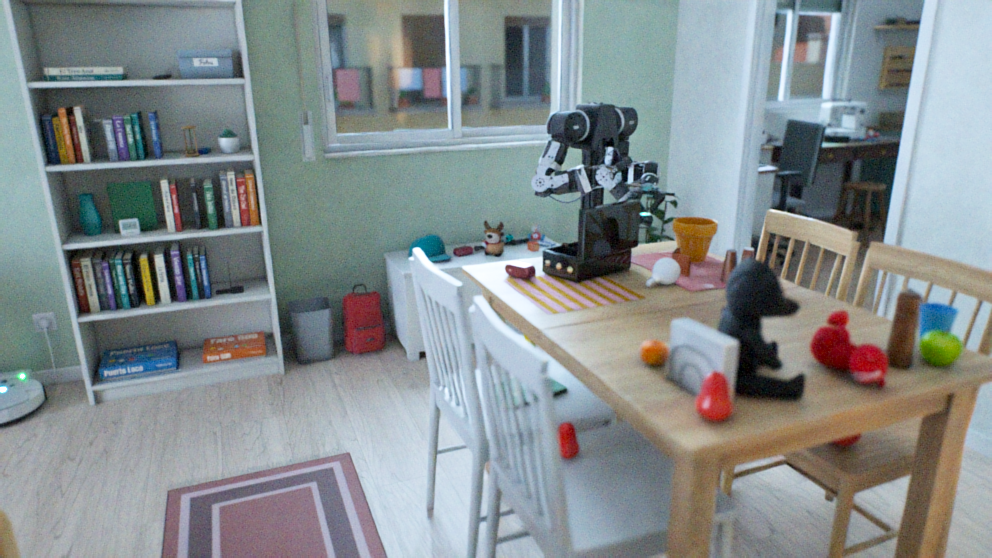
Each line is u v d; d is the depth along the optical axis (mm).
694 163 3825
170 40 2885
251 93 2802
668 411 1294
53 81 2577
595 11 3606
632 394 1361
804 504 2223
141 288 3117
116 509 2234
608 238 2038
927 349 1461
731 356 1286
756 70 3336
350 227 3440
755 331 1295
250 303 3321
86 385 2881
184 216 3099
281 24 3063
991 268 2391
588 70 3686
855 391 1364
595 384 1588
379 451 2552
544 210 3826
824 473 1685
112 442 2632
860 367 1363
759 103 3384
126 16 2803
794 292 1945
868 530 2098
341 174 3349
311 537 2085
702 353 1326
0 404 2748
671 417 1272
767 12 3251
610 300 1892
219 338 3245
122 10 2792
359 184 3396
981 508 2194
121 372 2946
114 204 2847
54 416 2832
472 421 1748
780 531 2098
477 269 2191
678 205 4008
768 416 1272
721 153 3608
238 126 3078
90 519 2186
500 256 3398
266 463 2483
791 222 2320
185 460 2507
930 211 2573
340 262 3472
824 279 4480
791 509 2199
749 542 2051
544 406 1234
